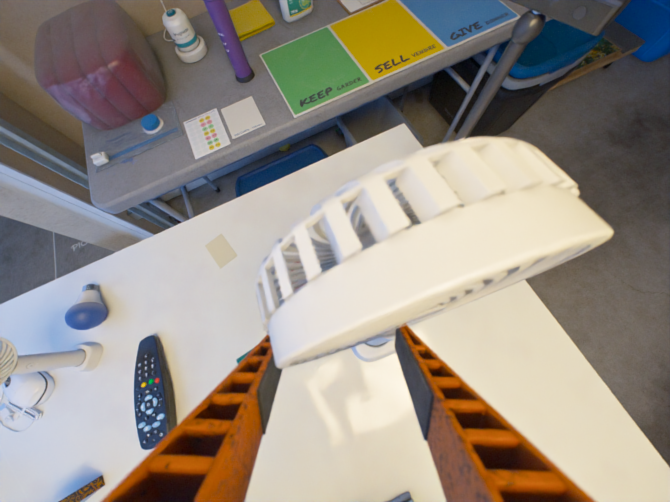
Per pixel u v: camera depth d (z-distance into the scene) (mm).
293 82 649
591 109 1372
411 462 369
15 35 705
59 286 534
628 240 1130
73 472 415
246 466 60
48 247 1479
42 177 799
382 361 417
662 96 1349
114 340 481
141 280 516
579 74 1334
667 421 912
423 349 85
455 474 53
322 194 535
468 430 53
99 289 521
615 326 1027
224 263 507
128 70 575
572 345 394
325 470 377
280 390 420
